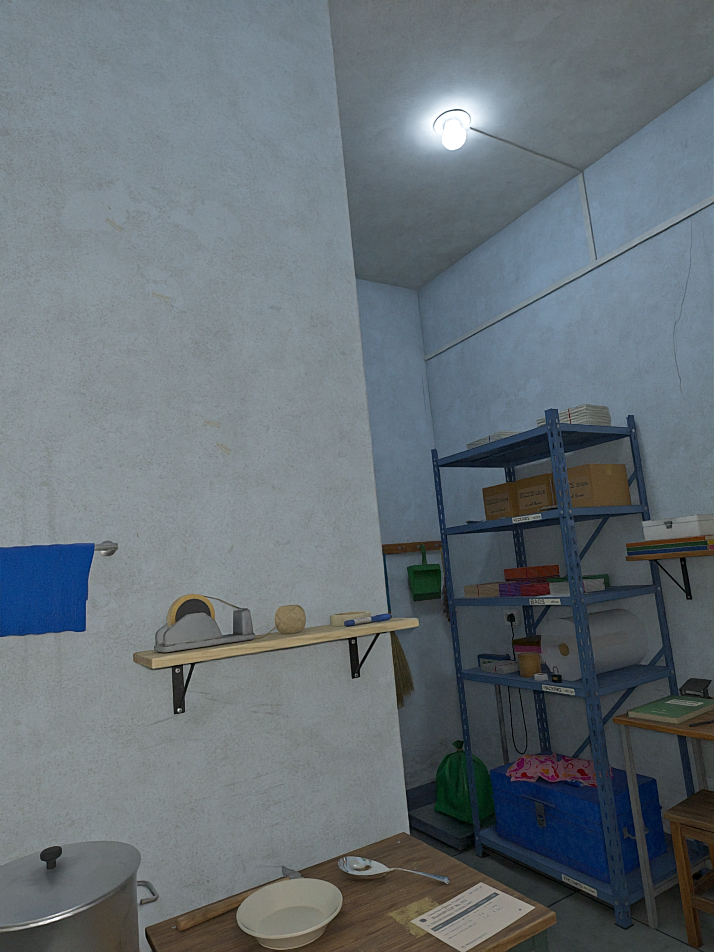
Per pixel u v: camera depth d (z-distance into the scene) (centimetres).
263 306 160.4
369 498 167.1
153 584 134.3
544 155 299.4
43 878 96.4
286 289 164.9
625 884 233.8
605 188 303.4
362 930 112.5
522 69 245.1
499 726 354.5
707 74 257.0
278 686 144.9
